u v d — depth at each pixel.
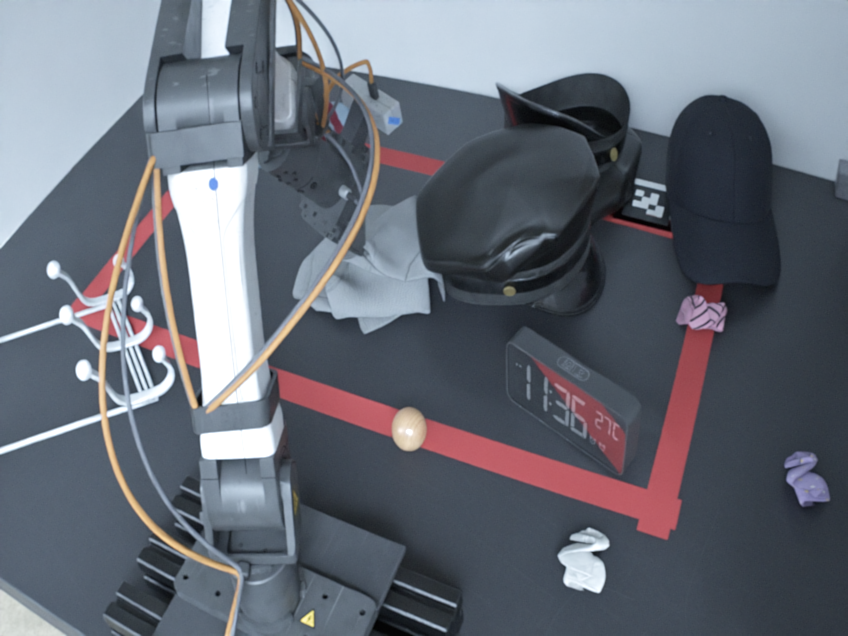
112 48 1.456
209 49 0.692
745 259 1.097
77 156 1.427
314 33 1.531
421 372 1.057
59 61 1.338
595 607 0.838
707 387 1.010
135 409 1.045
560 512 0.914
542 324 1.096
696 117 1.160
